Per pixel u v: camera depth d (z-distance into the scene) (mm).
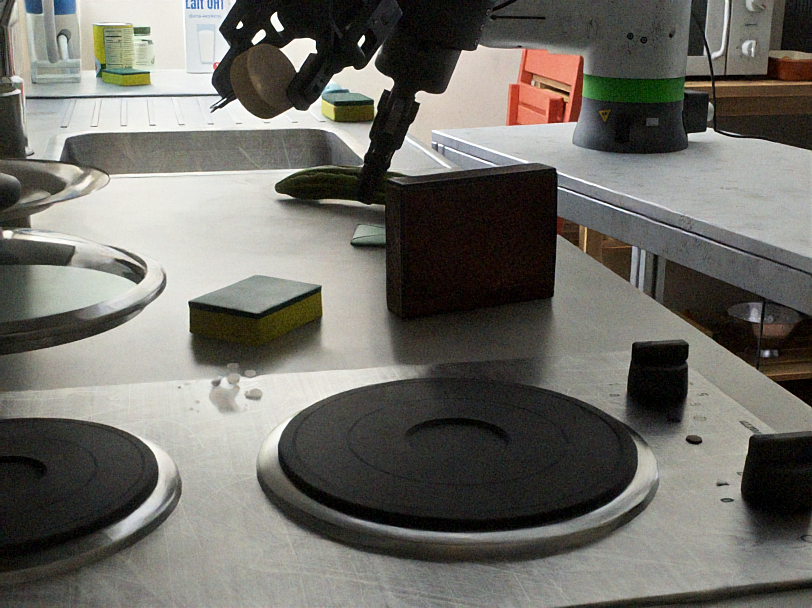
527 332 820
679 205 1252
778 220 1188
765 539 528
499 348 787
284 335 808
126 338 798
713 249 1178
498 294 875
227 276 949
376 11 847
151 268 546
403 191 816
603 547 520
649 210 1266
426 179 831
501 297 877
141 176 1349
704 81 2832
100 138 1692
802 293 1069
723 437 638
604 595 481
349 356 768
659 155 1551
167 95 2088
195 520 540
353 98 1837
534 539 515
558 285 934
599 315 859
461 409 640
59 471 560
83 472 559
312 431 609
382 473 561
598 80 1573
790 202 1273
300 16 878
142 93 2083
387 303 860
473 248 854
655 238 1265
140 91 2111
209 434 634
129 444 591
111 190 1271
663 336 815
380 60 1141
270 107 833
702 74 2822
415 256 834
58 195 771
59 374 731
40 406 670
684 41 1559
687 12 1551
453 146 1680
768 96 2810
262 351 776
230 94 889
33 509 522
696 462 606
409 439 607
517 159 1517
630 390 696
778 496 553
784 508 554
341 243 1057
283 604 472
